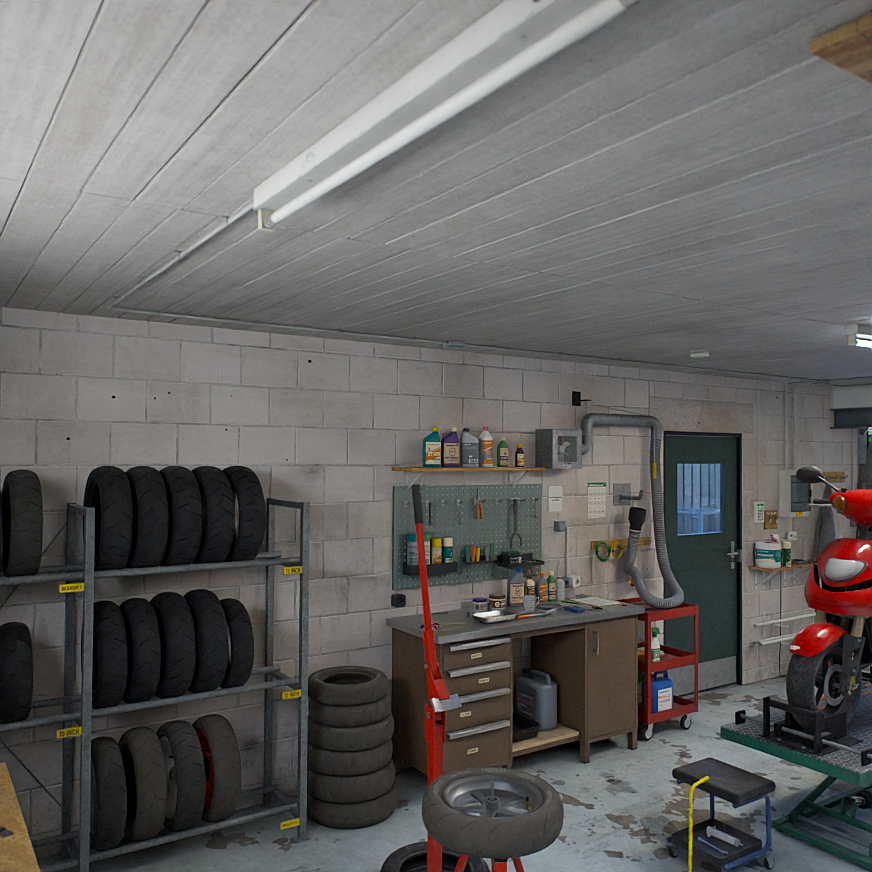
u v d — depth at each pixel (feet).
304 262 8.823
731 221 7.183
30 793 11.837
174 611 11.669
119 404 12.599
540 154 5.622
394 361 15.404
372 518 15.085
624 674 16.327
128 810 11.935
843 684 12.024
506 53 3.879
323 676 13.813
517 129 5.187
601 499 18.407
